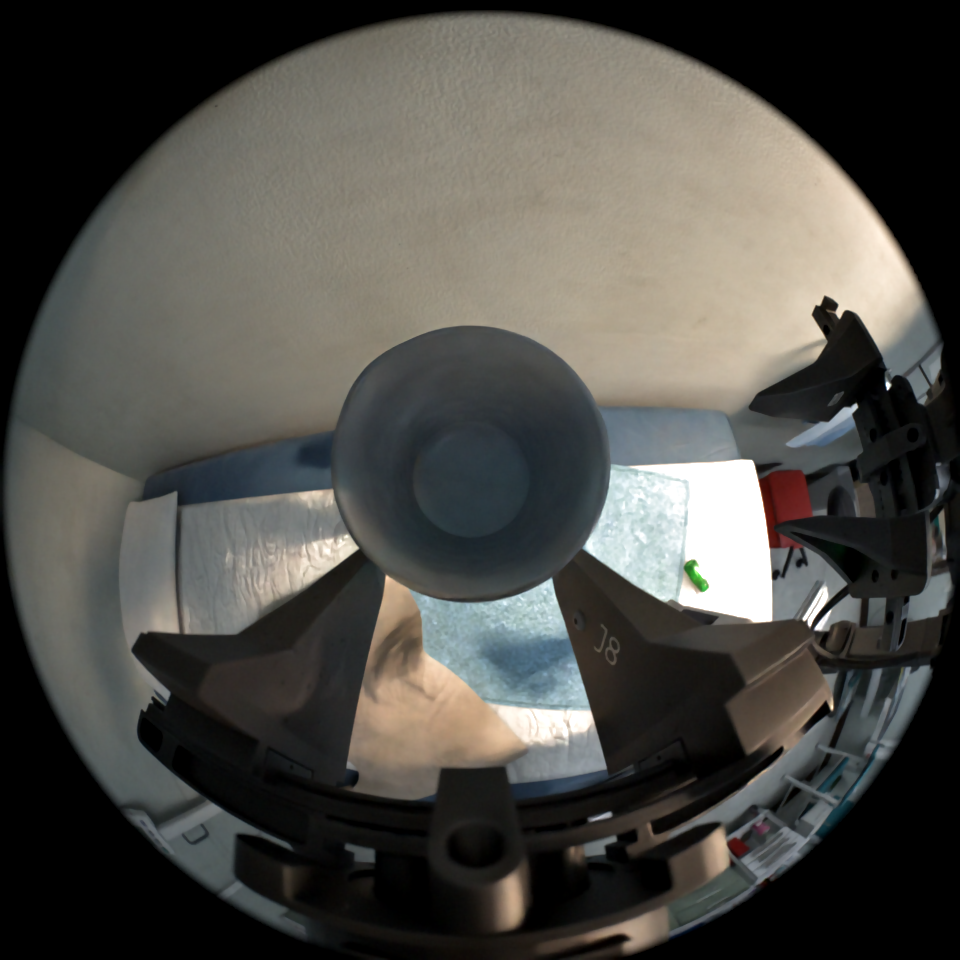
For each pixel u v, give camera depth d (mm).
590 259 205
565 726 309
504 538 131
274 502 408
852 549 56
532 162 114
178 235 73
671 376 383
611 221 160
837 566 56
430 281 231
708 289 208
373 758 296
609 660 62
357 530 71
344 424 71
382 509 94
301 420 446
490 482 165
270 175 77
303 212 126
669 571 351
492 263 216
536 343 73
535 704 319
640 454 396
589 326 298
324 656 56
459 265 216
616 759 51
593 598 70
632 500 378
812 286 125
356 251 182
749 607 322
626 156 92
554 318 288
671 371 370
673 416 409
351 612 71
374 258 194
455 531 162
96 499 320
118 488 429
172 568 357
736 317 234
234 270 149
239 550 391
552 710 317
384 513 94
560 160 109
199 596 372
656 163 90
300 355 297
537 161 112
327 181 106
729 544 353
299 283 197
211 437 428
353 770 296
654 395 441
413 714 319
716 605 333
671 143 64
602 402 470
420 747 303
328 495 405
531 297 258
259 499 411
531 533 108
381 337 298
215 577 380
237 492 418
